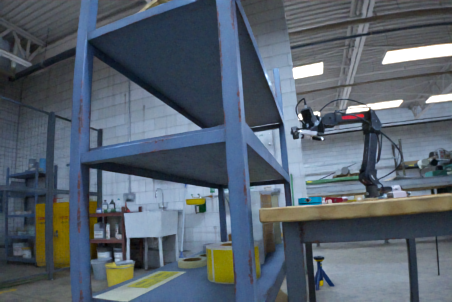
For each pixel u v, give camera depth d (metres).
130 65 0.976
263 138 3.599
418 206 0.450
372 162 1.264
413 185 4.696
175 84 1.153
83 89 0.741
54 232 4.180
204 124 1.712
